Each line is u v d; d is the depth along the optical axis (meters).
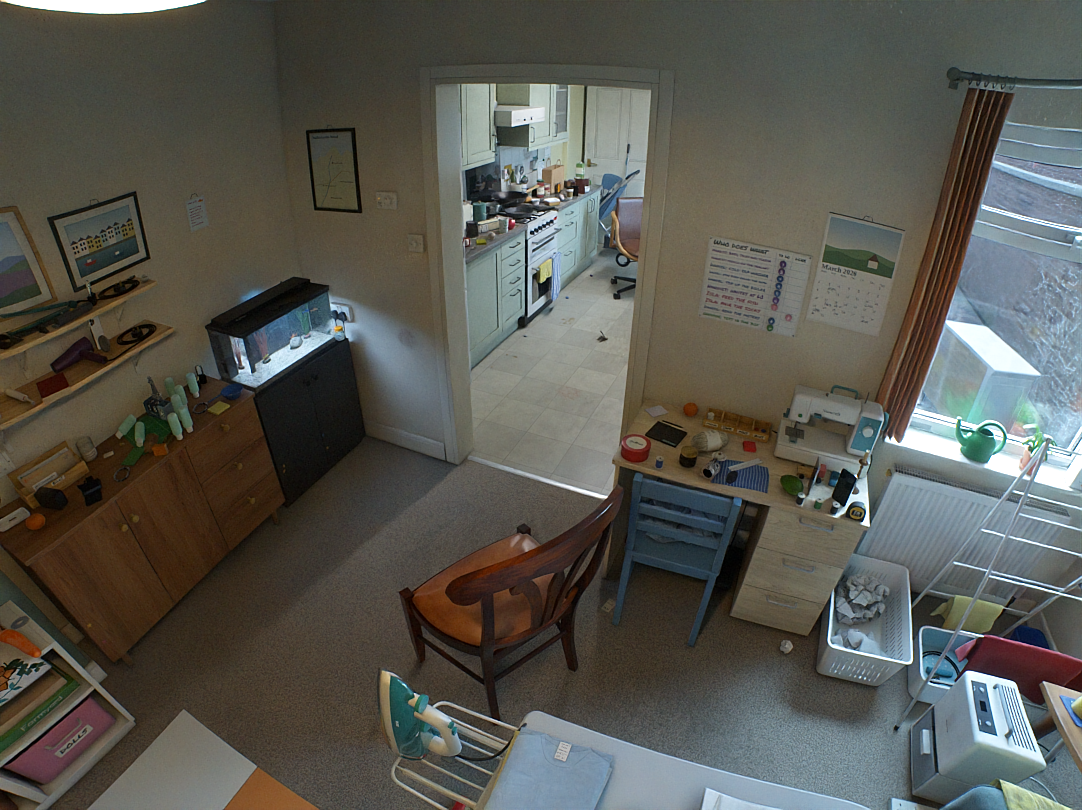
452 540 2.766
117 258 1.911
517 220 4.411
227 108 2.196
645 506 1.971
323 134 2.479
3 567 1.690
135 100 1.767
